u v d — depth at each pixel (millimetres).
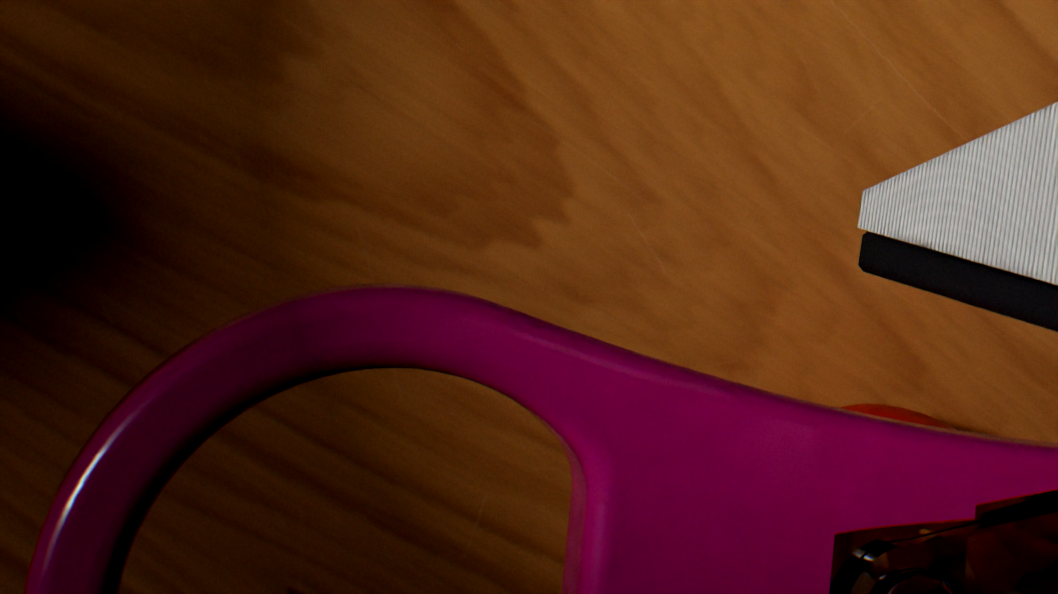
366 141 341
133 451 84
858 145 337
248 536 374
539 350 91
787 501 95
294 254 350
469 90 336
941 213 86
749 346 353
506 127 338
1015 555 101
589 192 342
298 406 362
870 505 97
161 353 359
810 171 339
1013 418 356
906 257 89
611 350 92
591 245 347
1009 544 101
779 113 335
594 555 92
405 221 346
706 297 350
